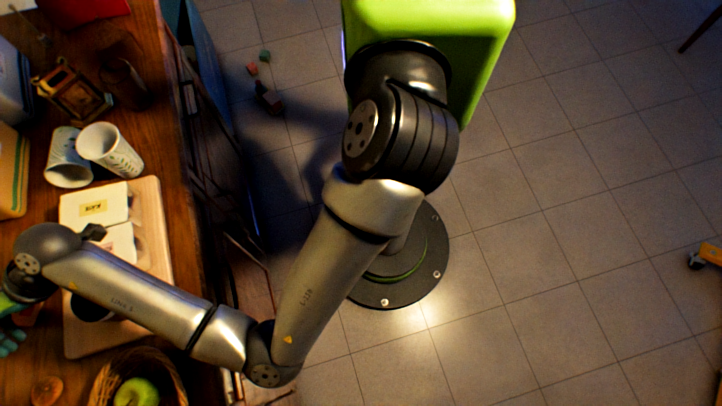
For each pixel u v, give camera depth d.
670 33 2.014
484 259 1.637
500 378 1.478
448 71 0.435
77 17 0.919
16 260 0.479
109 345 0.675
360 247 0.431
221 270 0.919
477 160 1.797
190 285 0.724
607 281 1.591
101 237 0.615
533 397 1.452
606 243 1.645
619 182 1.739
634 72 1.938
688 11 2.061
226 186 1.239
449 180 1.766
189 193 0.796
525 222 1.688
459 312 1.566
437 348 1.521
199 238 0.771
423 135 0.375
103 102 0.848
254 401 0.877
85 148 0.727
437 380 1.482
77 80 0.776
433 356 1.512
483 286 1.599
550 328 1.535
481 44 0.400
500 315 1.557
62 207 0.712
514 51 2.004
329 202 0.422
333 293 0.465
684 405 1.429
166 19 1.800
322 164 1.812
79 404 0.659
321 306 0.473
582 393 1.452
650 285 1.580
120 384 0.657
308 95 1.947
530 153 1.801
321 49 2.044
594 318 1.543
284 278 1.633
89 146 0.737
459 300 1.582
